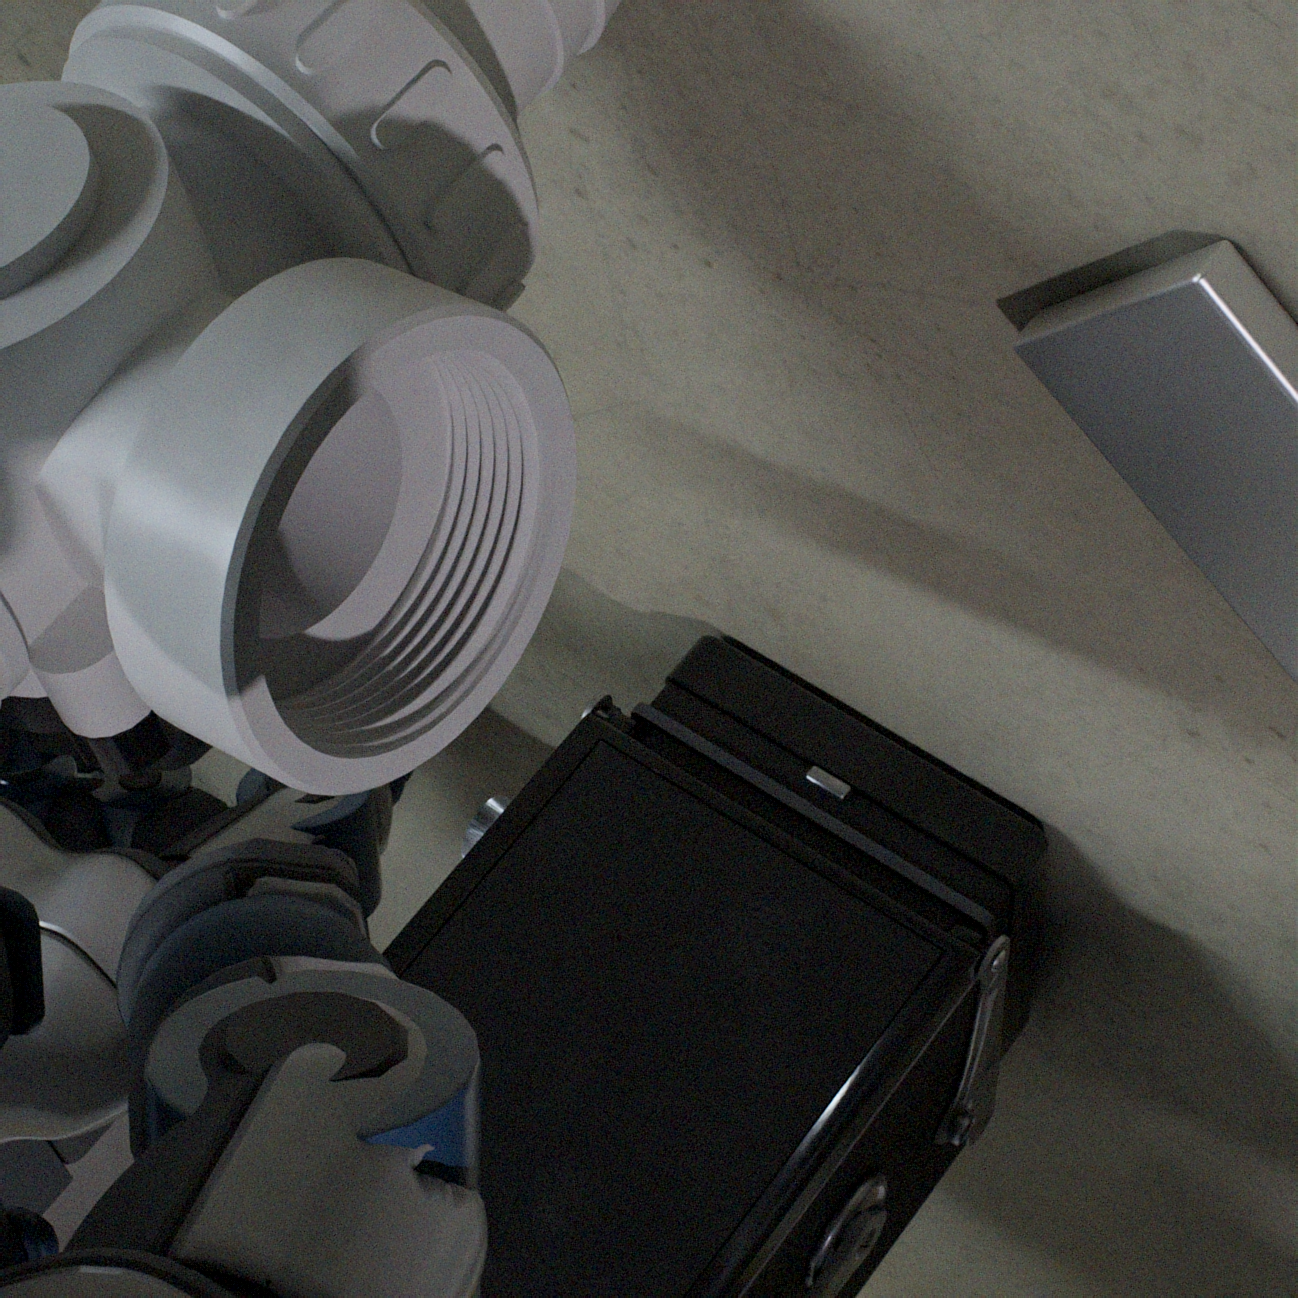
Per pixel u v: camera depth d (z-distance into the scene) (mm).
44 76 548
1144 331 386
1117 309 386
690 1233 470
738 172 432
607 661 578
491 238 380
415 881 737
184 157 370
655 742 526
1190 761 471
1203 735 463
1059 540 449
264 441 321
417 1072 238
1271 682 441
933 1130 529
